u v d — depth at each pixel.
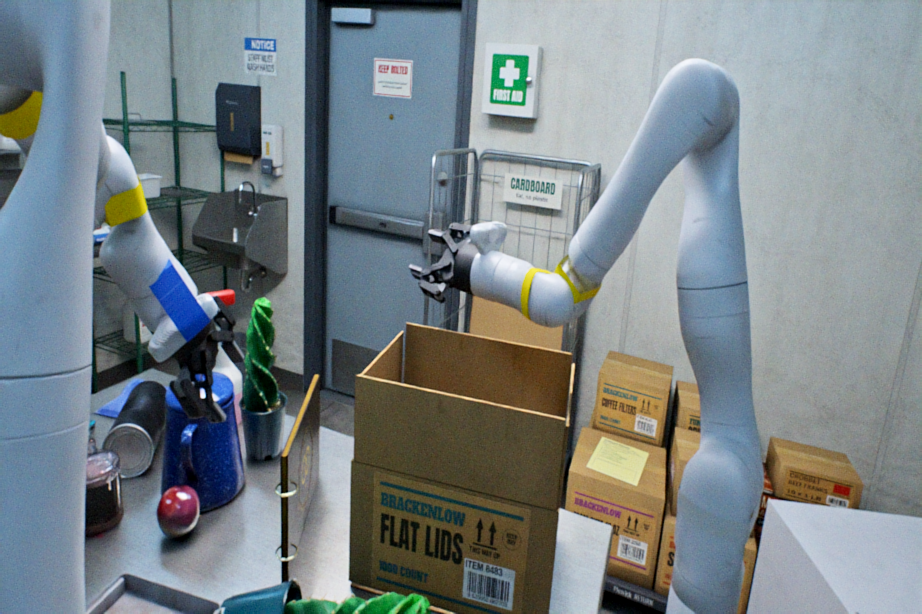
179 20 3.728
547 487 0.870
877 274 2.491
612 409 2.621
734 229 0.744
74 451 0.378
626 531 2.241
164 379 1.634
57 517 0.368
